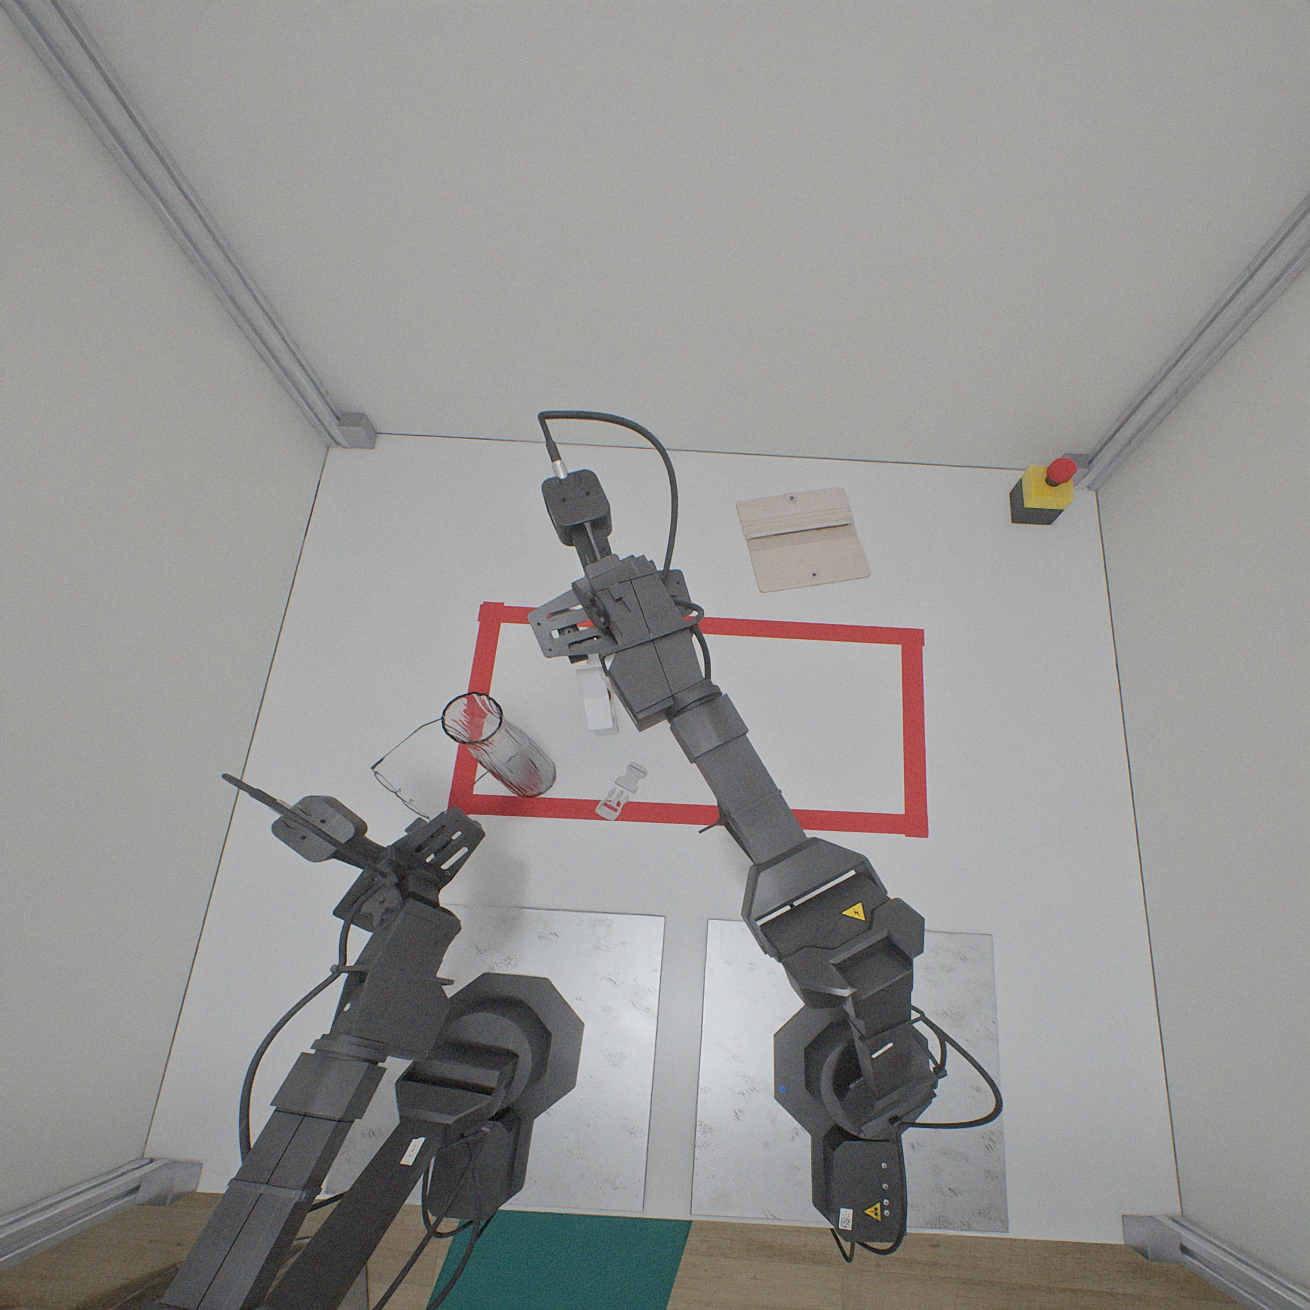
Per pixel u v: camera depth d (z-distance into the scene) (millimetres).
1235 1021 581
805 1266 1326
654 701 339
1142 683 734
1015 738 754
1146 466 752
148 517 585
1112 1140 643
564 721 751
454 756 738
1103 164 519
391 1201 389
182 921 656
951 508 838
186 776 648
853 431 807
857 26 449
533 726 749
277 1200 275
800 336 683
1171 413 717
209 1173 623
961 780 740
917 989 668
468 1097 483
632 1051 648
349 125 522
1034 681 774
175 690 628
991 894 706
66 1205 520
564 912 684
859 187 545
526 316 678
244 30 468
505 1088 522
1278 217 549
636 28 456
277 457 751
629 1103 636
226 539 681
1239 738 598
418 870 433
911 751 748
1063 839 723
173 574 616
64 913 531
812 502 828
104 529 543
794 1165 623
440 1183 567
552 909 694
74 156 498
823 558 809
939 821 727
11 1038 496
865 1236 561
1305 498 547
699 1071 645
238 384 683
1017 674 776
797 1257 1330
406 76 489
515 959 670
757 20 448
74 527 518
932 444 821
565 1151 624
